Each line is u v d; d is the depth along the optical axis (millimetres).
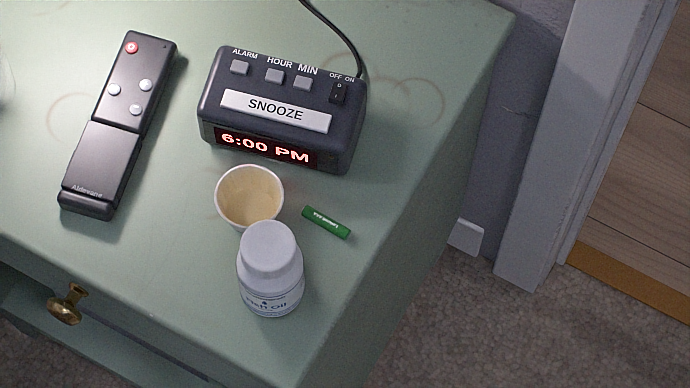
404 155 1228
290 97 1179
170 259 1190
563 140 1427
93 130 1211
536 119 1455
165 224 1202
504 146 1543
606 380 1773
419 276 1651
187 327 1167
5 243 1270
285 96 1180
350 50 1267
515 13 1306
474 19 1281
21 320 1668
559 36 1301
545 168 1499
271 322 1169
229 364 1165
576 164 1456
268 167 1223
